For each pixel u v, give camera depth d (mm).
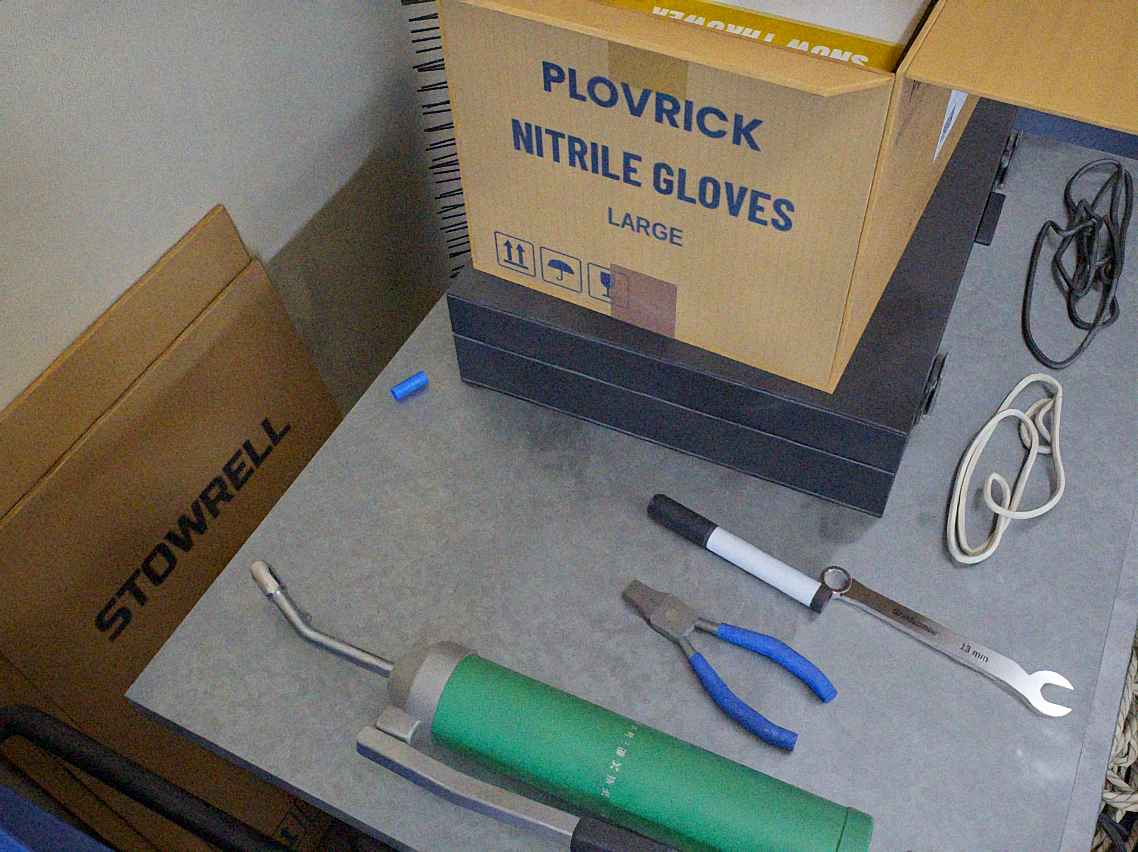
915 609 709
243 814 1337
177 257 1102
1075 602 708
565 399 808
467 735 619
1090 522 746
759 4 690
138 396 1079
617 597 723
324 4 1206
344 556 750
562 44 606
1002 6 553
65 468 1021
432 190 1562
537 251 741
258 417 1230
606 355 750
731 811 577
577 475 787
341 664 699
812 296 650
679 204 649
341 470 797
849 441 709
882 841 617
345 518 770
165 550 1148
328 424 1337
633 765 594
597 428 814
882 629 701
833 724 662
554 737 606
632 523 759
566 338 755
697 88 583
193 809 743
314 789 648
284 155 1232
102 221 1019
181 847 1283
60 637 1052
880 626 702
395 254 1528
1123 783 1049
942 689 674
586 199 683
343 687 689
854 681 679
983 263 910
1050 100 501
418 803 641
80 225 996
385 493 783
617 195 668
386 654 702
